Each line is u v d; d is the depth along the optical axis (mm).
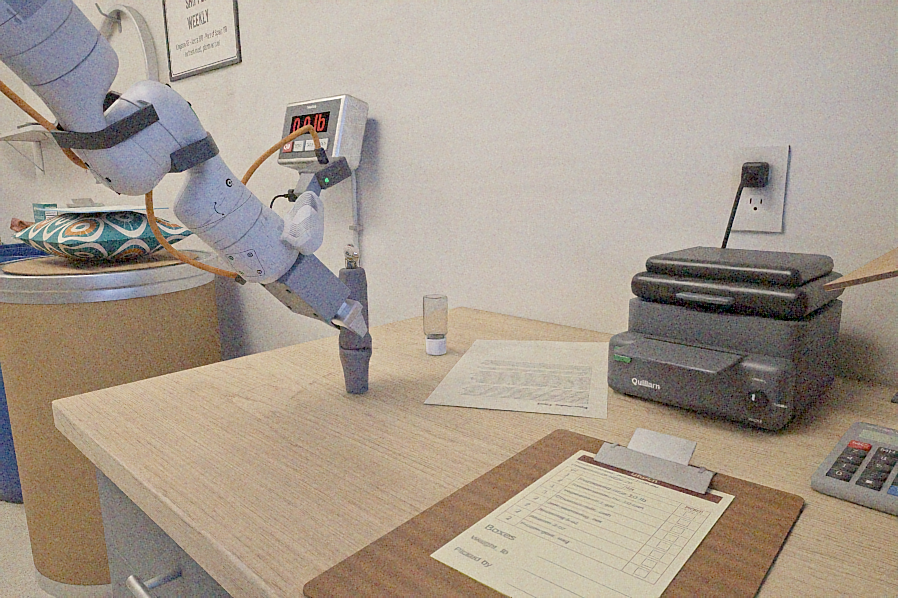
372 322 1509
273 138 1693
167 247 649
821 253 810
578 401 726
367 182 1440
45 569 1704
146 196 617
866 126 756
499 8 1107
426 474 557
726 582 399
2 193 3359
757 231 861
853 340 800
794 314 636
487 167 1182
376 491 528
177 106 550
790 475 545
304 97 1563
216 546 455
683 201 928
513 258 1172
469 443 620
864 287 783
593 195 1032
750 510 483
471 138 1199
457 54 1191
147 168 543
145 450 614
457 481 543
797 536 454
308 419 687
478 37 1149
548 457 579
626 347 677
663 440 560
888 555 430
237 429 663
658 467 540
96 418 699
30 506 1683
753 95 838
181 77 2005
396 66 1313
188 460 591
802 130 804
